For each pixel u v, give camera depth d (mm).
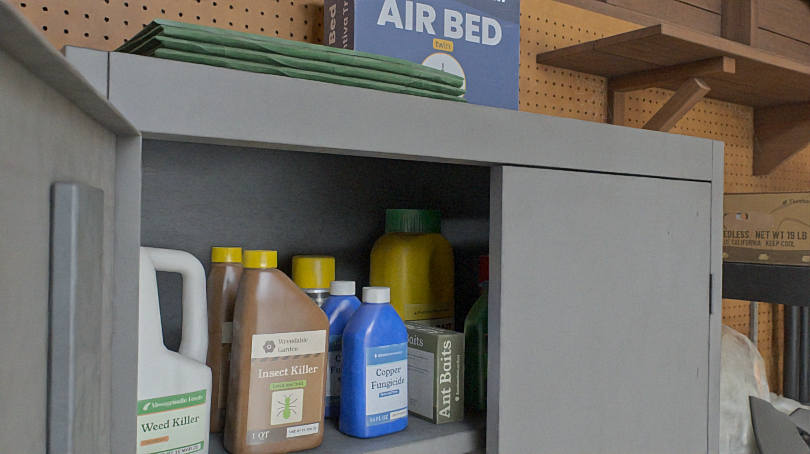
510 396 831
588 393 911
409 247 1081
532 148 849
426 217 1102
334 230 1185
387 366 841
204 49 638
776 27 2235
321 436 790
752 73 1546
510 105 1141
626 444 957
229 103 629
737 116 1935
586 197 906
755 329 1975
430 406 897
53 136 366
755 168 1975
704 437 1065
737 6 2012
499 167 826
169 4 1041
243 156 1091
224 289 843
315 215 1164
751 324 1979
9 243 296
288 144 664
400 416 853
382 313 842
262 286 759
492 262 834
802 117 1875
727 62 1396
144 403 685
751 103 1914
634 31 1286
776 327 2065
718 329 1085
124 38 1005
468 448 865
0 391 287
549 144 866
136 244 567
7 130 291
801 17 2328
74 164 416
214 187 1065
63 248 362
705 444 1067
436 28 1065
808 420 1574
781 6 2252
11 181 297
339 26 1028
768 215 1681
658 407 998
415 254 1085
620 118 1614
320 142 682
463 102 829
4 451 294
